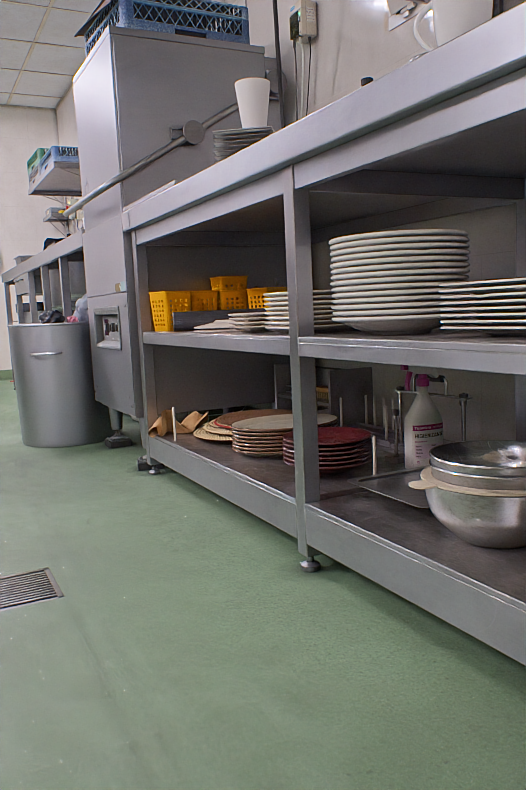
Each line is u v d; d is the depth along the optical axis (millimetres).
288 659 1143
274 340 1540
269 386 2745
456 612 1080
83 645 1225
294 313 1441
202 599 1396
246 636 1230
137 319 2444
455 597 1079
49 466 2712
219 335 1813
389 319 1253
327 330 1581
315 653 1159
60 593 1460
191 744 931
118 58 2384
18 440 3326
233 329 2020
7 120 6432
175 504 2094
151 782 859
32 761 911
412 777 846
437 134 1018
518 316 1043
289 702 1019
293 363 1466
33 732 974
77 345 3061
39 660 1179
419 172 1547
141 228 2313
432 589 1127
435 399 2162
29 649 1220
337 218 2313
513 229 1819
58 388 3061
